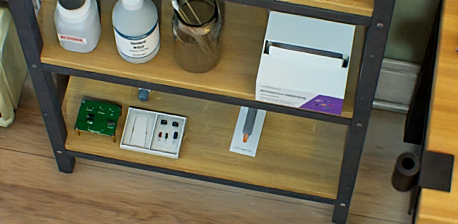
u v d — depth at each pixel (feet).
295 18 5.788
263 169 6.706
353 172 6.315
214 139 6.782
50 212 7.014
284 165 6.716
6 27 6.762
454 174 4.128
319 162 6.724
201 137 6.787
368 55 5.241
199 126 6.816
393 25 6.609
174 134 6.767
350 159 6.185
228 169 6.705
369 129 7.246
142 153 6.744
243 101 5.852
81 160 7.155
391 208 7.031
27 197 7.053
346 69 5.672
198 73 5.846
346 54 5.885
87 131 6.706
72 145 6.764
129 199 7.051
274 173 6.696
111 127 6.715
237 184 6.749
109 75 5.900
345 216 6.850
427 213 4.067
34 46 5.775
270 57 5.698
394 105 7.249
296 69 5.671
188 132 6.800
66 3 5.628
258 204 7.041
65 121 6.826
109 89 6.913
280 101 5.753
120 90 6.910
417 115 6.850
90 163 7.147
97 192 7.069
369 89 5.504
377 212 7.021
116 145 6.765
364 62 5.300
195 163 6.720
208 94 5.860
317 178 6.684
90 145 6.764
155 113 6.810
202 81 5.828
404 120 7.272
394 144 7.205
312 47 5.722
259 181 6.676
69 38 5.777
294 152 6.750
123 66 5.861
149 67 5.859
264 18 5.977
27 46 5.789
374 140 7.216
